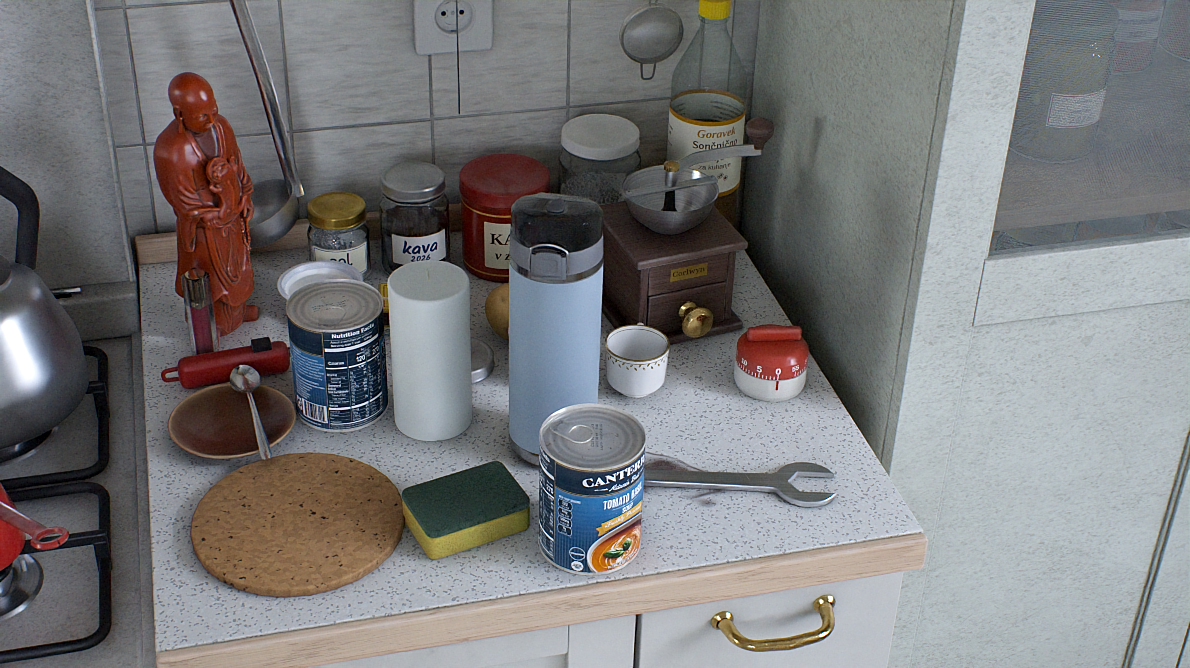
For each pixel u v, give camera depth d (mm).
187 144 1503
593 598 1338
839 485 1458
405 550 1370
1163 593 1777
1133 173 1539
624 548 1348
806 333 1745
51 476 1493
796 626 1466
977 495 1630
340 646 1297
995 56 1340
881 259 1524
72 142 1602
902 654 1724
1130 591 1772
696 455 1488
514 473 1460
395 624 1300
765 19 1753
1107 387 1592
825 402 1562
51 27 1541
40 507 1481
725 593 1374
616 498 1311
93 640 1323
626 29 1750
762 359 1538
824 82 1610
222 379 1554
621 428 1338
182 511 1405
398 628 1302
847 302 1620
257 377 1530
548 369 1398
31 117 1579
